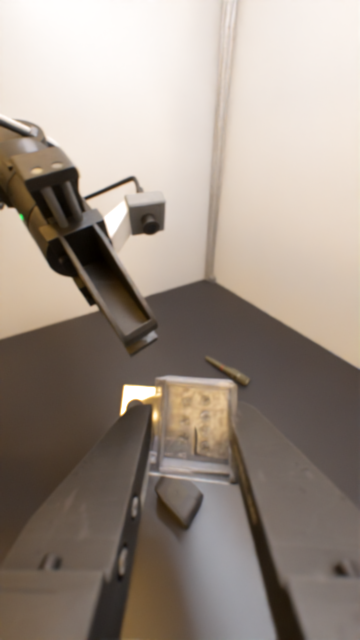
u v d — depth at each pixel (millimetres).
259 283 739
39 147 173
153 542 294
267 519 64
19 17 392
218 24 543
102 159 565
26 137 176
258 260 711
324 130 446
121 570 61
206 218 829
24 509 327
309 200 514
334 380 507
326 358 566
